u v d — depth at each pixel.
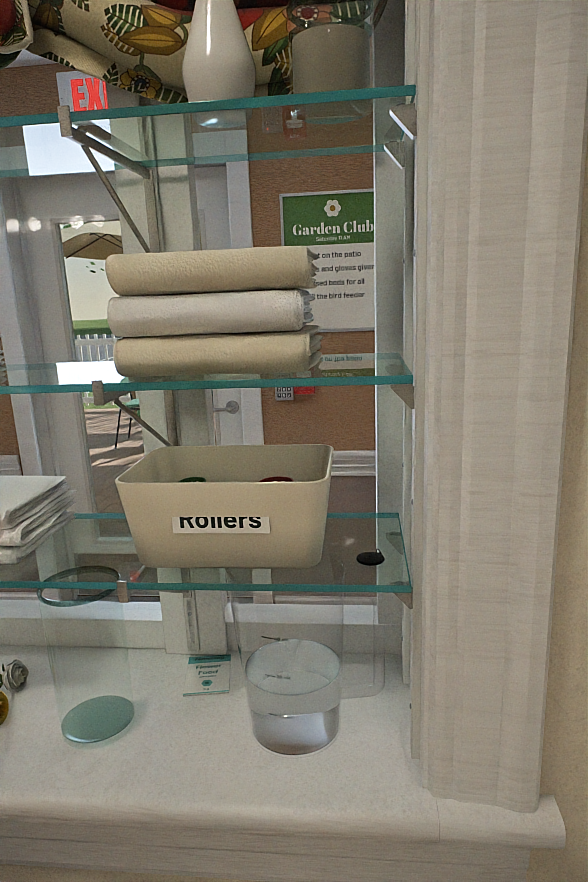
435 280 0.497
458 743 0.589
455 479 0.525
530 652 0.546
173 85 0.662
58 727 0.736
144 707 0.765
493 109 0.448
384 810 0.599
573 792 0.605
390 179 0.703
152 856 0.667
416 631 0.608
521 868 0.619
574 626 0.560
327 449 0.718
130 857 0.671
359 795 0.618
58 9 0.630
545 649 0.544
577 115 0.436
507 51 0.437
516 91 0.442
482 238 0.471
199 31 0.513
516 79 0.440
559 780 0.603
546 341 0.477
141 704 0.771
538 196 0.455
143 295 0.580
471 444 0.513
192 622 0.860
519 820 0.582
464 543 0.537
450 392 0.507
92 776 0.657
